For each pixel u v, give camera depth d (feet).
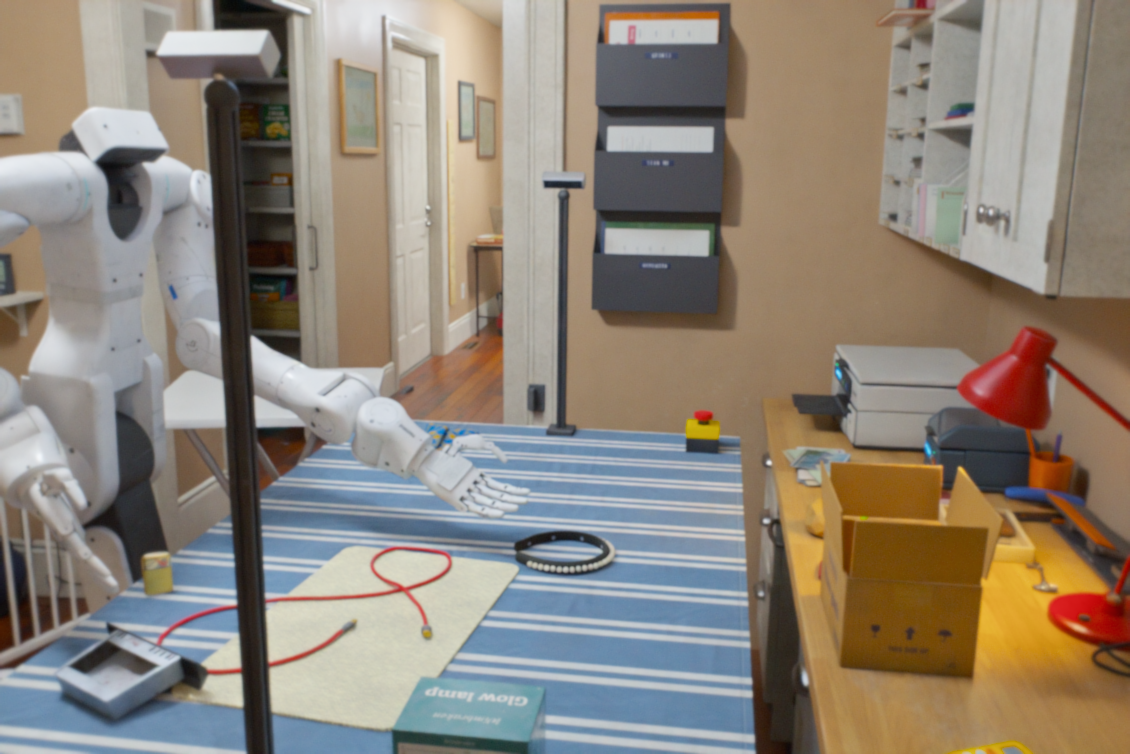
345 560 5.072
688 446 6.993
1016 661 4.506
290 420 8.614
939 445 6.730
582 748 3.519
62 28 9.589
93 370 5.090
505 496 5.222
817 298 9.073
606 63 8.713
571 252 9.316
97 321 5.145
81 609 10.572
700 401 9.429
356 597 4.633
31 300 10.018
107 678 3.892
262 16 17.196
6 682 3.913
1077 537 5.891
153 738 3.552
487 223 27.989
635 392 9.504
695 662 4.121
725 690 3.908
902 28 8.442
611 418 9.592
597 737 3.586
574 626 4.422
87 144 4.888
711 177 8.782
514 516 5.747
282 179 18.025
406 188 21.422
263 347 5.624
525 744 3.064
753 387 9.328
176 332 11.934
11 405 4.399
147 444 5.592
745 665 4.101
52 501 4.126
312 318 16.350
